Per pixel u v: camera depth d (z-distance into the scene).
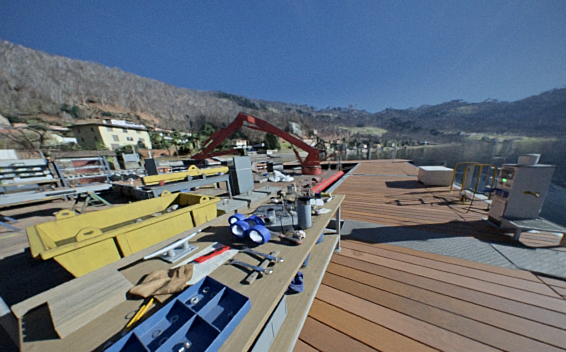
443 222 2.169
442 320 0.957
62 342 0.395
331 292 1.185
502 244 1.629
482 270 1.320
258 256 0.690
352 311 1.038
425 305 1.052
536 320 0.930
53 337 0.408
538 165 1.734
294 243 0.759
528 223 1.721
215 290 0.522
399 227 2.090
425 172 4.278
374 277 1.303
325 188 5.802
